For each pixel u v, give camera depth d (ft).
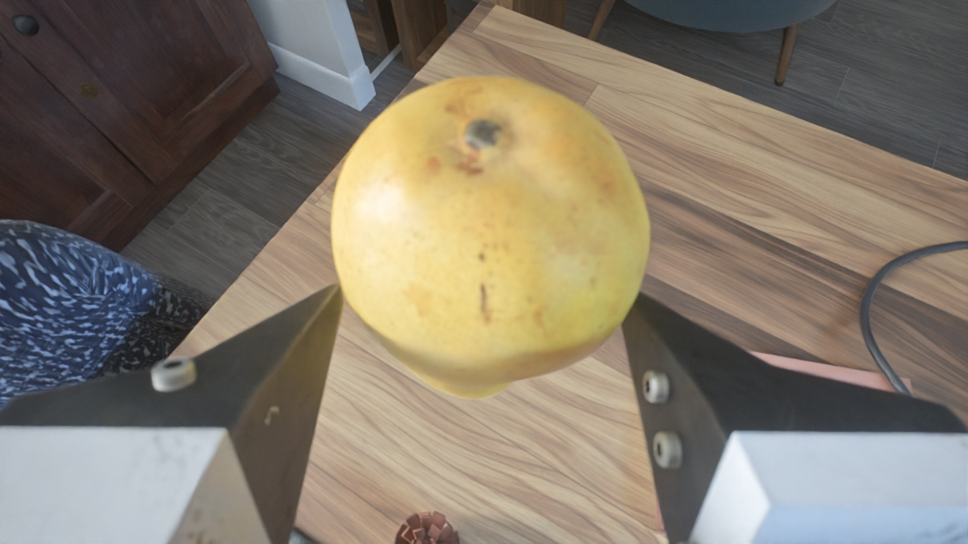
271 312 1.216
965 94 4.604
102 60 3.334
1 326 1.086
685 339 0.337
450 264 0.286
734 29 4.104
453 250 0.284
